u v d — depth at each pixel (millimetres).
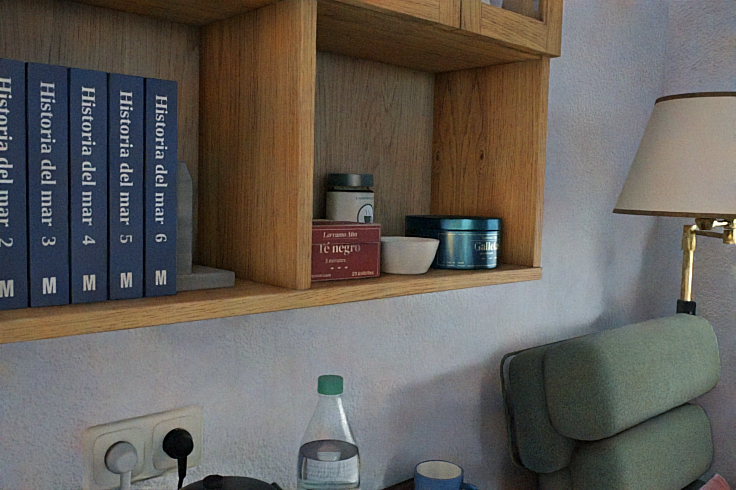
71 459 848
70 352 837
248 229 842
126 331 884
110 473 872
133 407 898
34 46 775
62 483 843
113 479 875
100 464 862
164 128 701
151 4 801
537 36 1014
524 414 1283
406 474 1267
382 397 1209
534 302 1507
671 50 1831
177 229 736
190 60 905
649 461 1308
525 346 1496
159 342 916
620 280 1764
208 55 896
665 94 1847
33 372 810
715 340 1525
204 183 914
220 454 993
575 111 1560
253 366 1020
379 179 1152
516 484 1514
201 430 959
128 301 675
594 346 1234
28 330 580
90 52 817
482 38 948
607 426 1206
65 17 795
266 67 803
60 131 632
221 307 706
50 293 637
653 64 1797
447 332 1315
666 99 1292
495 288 1407
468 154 1174
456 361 1340
